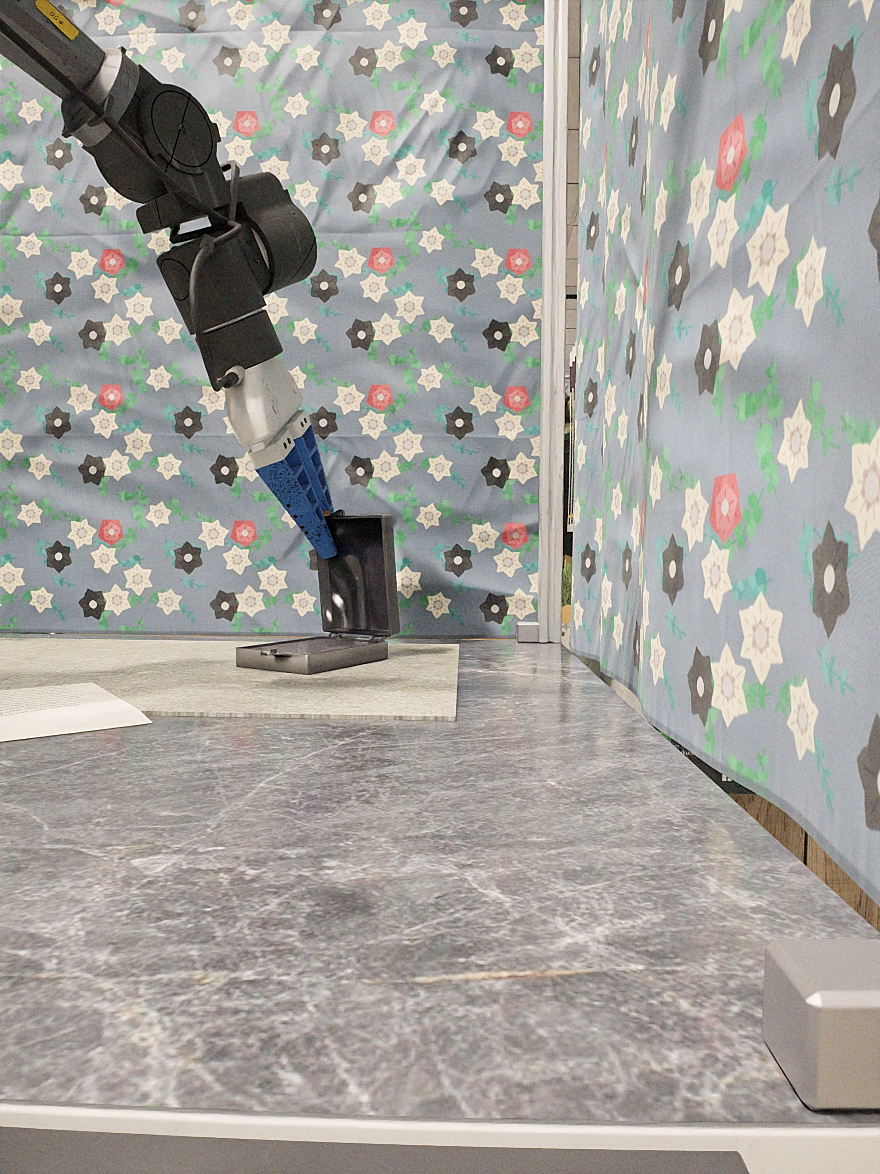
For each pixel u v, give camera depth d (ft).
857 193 0.604
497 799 0.804
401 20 2.273
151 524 2.336
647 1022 0.417
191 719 1.171
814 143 0.698
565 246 2.196
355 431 2.329
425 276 2.290
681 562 1.051
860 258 0.599
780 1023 0.374
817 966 0.368
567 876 0.611
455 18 2.265
